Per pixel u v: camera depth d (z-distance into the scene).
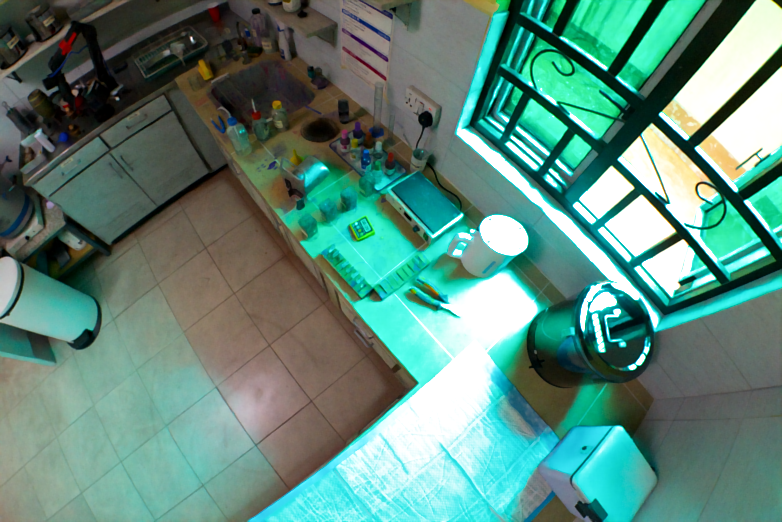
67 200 1.395
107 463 1.396
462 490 0.811
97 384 1.568
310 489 0.788
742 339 0.563
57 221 1.441
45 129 1.271
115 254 1.909
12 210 1.210
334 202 1.152
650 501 0.617
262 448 1.556
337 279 1.041
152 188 1.826
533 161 0.992
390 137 1.295
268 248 2.013
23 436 1.345
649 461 0.739
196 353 1.720
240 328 1.803
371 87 1.220
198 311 1.818
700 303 0.693
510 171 0.992
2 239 1.360
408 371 0.951
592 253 0.897
